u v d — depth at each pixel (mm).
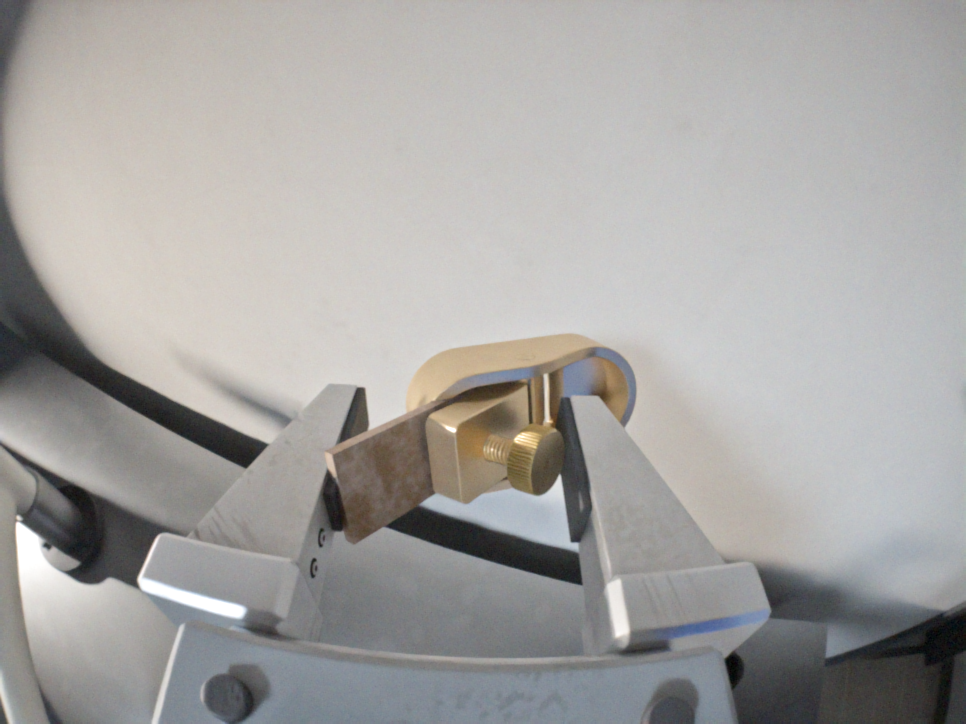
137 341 390
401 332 264
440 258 217
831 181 130
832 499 267
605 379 134
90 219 267
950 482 211
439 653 315
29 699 118
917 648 934
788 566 362
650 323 209
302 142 185
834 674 938
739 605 57
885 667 917
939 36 62
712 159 144
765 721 276
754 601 58
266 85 165
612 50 127
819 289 164
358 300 254
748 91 120
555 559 467
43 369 402
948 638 813
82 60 157
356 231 218
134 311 347
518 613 342
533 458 87
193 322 326
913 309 148
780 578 387
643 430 268
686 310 197
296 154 191
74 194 250
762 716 280
